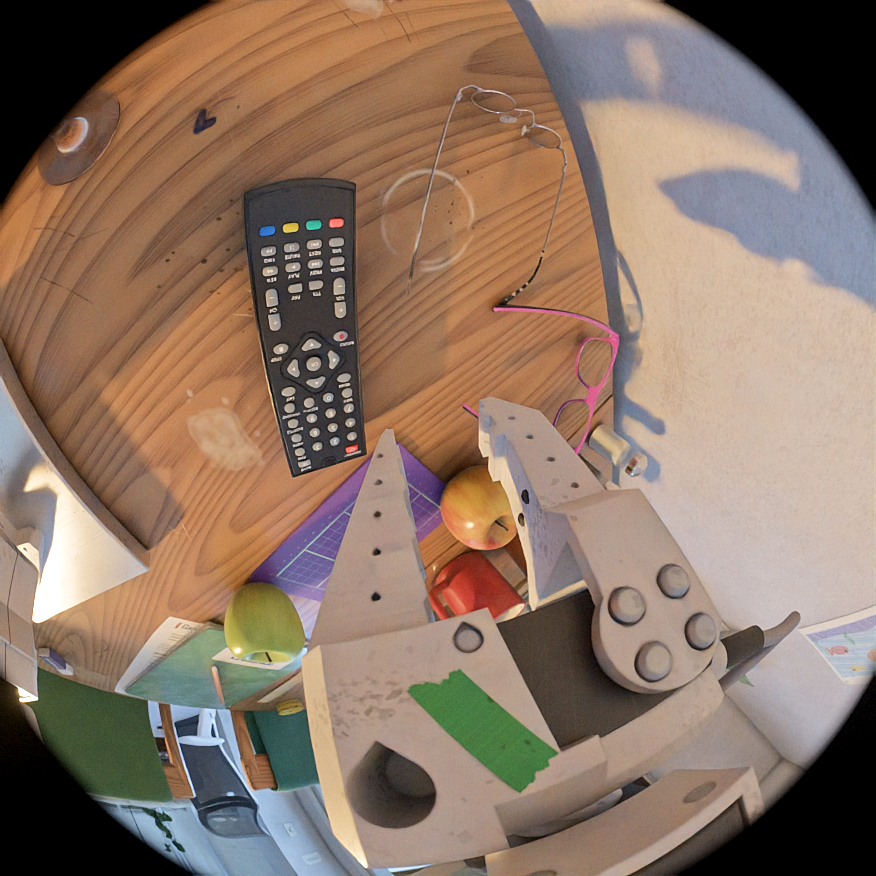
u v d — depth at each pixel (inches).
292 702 17.87
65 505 4.19
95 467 4.98
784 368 6.76
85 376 4.06
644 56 2.94
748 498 12.04
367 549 2.54
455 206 6.51
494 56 4.08
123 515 5.95
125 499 5.83
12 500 3.00
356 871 30.25
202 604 8.99
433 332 8.30
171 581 7.79
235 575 9.17
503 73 4.50
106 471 5.22
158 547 7.01
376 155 4.99
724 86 2.08
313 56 2.89
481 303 8.53
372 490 3.07
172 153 2.94
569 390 13.15
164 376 5.26
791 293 5.00
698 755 27.86
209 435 6.53
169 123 2.47
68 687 7.10
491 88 4.74
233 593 9.53
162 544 7.05
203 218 4.10
